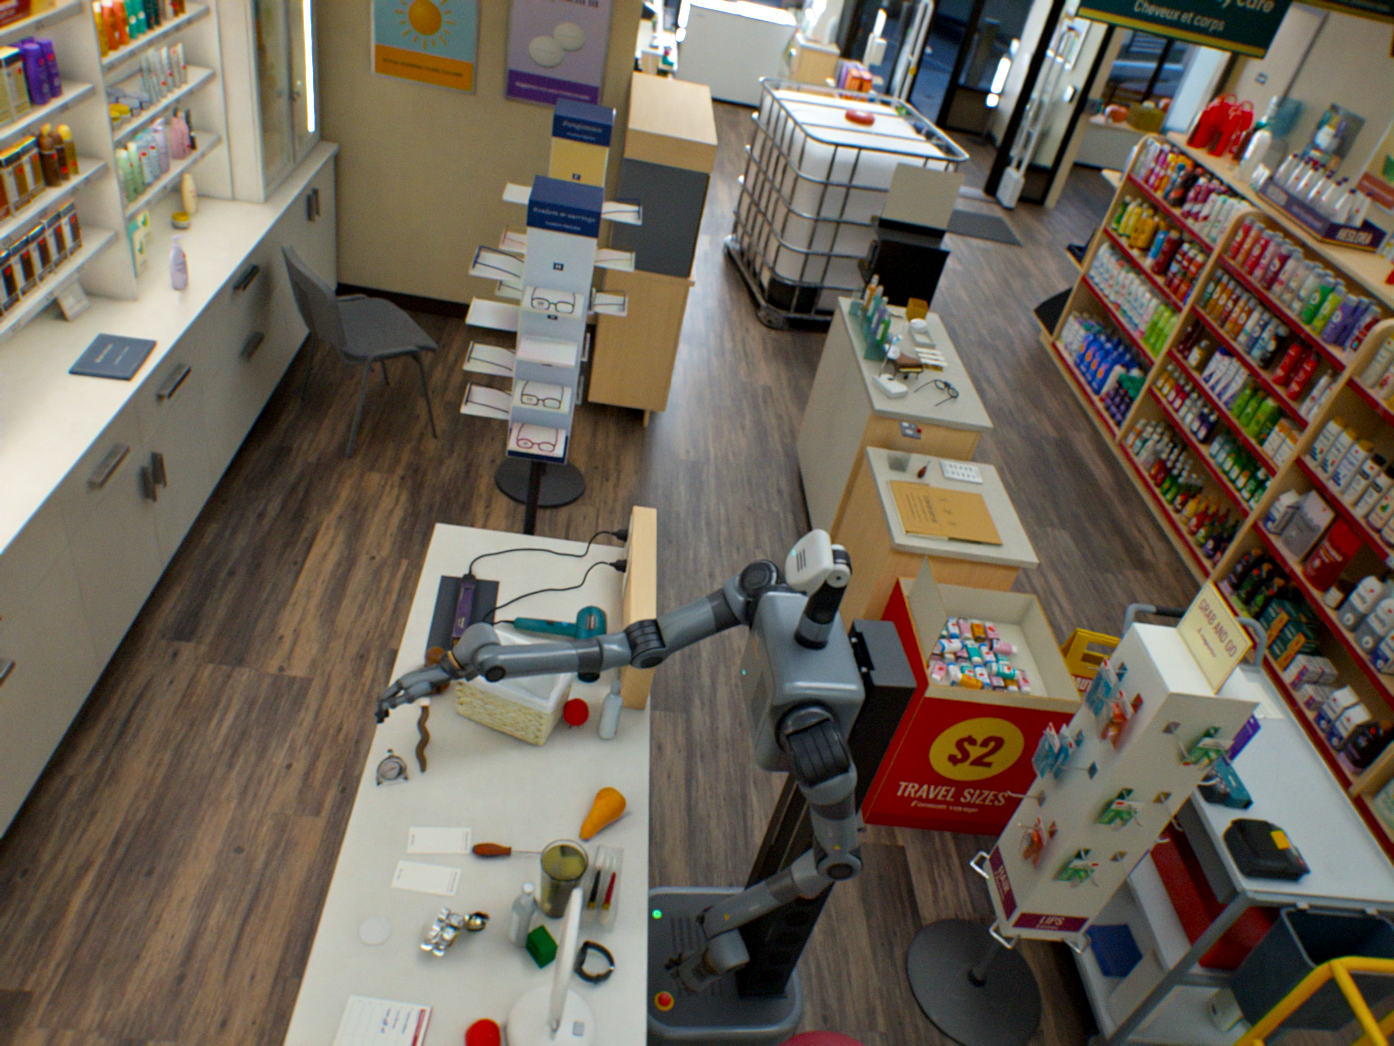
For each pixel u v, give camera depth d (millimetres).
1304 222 4735
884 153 5738
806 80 9005
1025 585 4665
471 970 1793
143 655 3350
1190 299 5281
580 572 2708
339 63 4806
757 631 2010
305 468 4303
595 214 2852
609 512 4481
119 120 3250
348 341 4297
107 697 3191
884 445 3955
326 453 4414
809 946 2984
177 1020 2485
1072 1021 2958
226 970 2602
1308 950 2405
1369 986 2259
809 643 1902
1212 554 4890
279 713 3273
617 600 2649
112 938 2609
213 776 3042
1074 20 9572
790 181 5993
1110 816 2298
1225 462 4861
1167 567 5028
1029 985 2998
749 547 4480
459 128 5005
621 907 1949
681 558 4323
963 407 3980
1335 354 4243
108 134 3110
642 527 2672
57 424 2845
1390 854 3625
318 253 4973
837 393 4403
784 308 6375
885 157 5828
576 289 2992
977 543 3477
